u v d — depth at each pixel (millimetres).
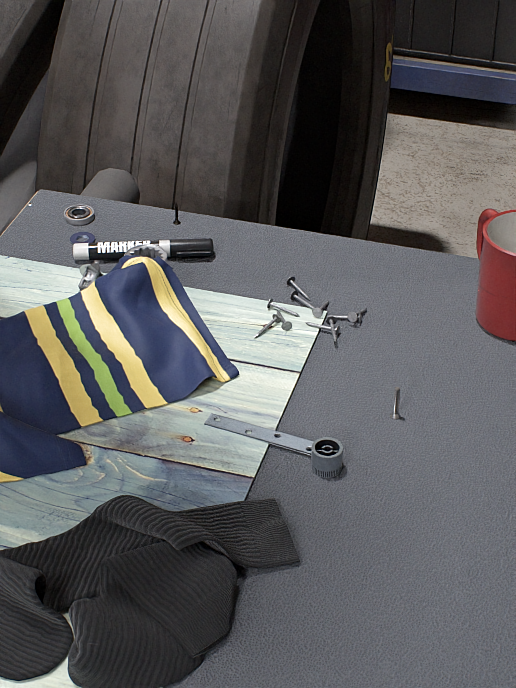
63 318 1239
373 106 2441
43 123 1734
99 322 1231
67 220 1404
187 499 1073
